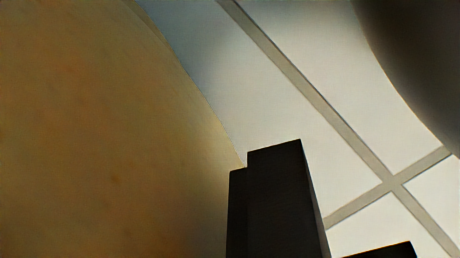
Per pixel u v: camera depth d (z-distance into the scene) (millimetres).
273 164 77
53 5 91
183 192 86
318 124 170
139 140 85
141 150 84
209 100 171
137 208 78
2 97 73
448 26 115
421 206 175
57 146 74
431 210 175
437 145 167
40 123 74
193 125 100
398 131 167
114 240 73
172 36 166
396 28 121
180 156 90
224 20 162
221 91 170
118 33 99
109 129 81
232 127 173
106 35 95
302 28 160
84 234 70
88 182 74
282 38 162
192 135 97
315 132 171
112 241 73
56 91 79
